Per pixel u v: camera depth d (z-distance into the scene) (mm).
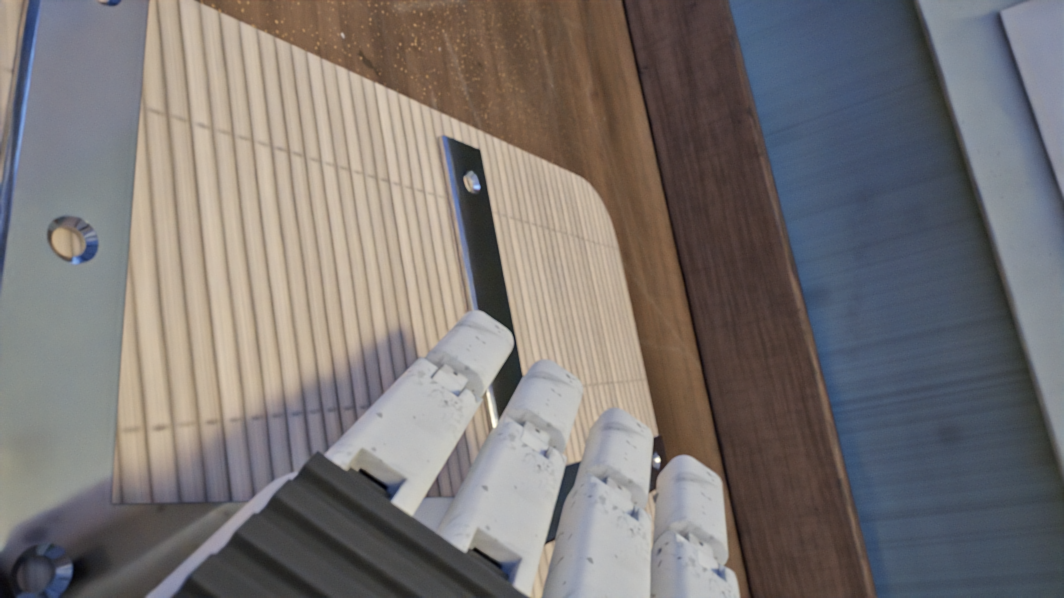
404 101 211
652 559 143
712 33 421
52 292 110
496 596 77
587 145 340
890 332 377
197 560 69
